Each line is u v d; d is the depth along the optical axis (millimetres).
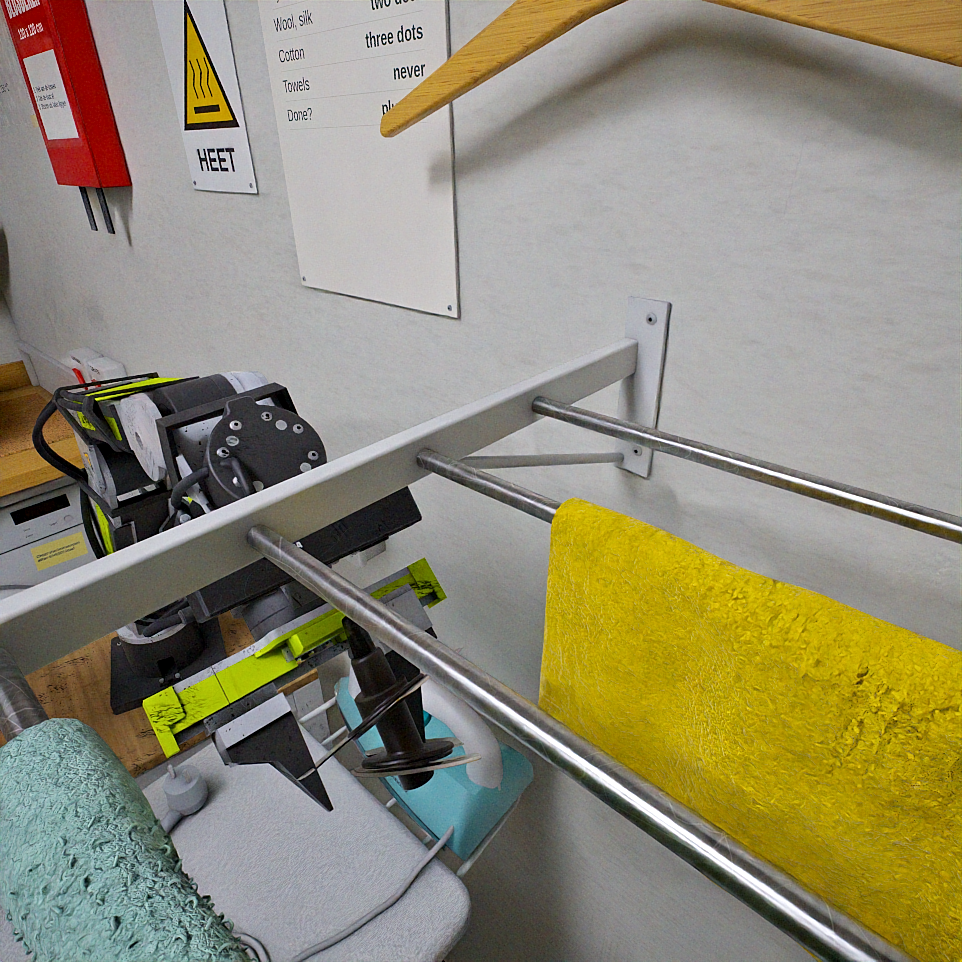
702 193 372
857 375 351
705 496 446
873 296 332
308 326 717
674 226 390
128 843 128
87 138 837
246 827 642
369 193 559
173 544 223
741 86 338
